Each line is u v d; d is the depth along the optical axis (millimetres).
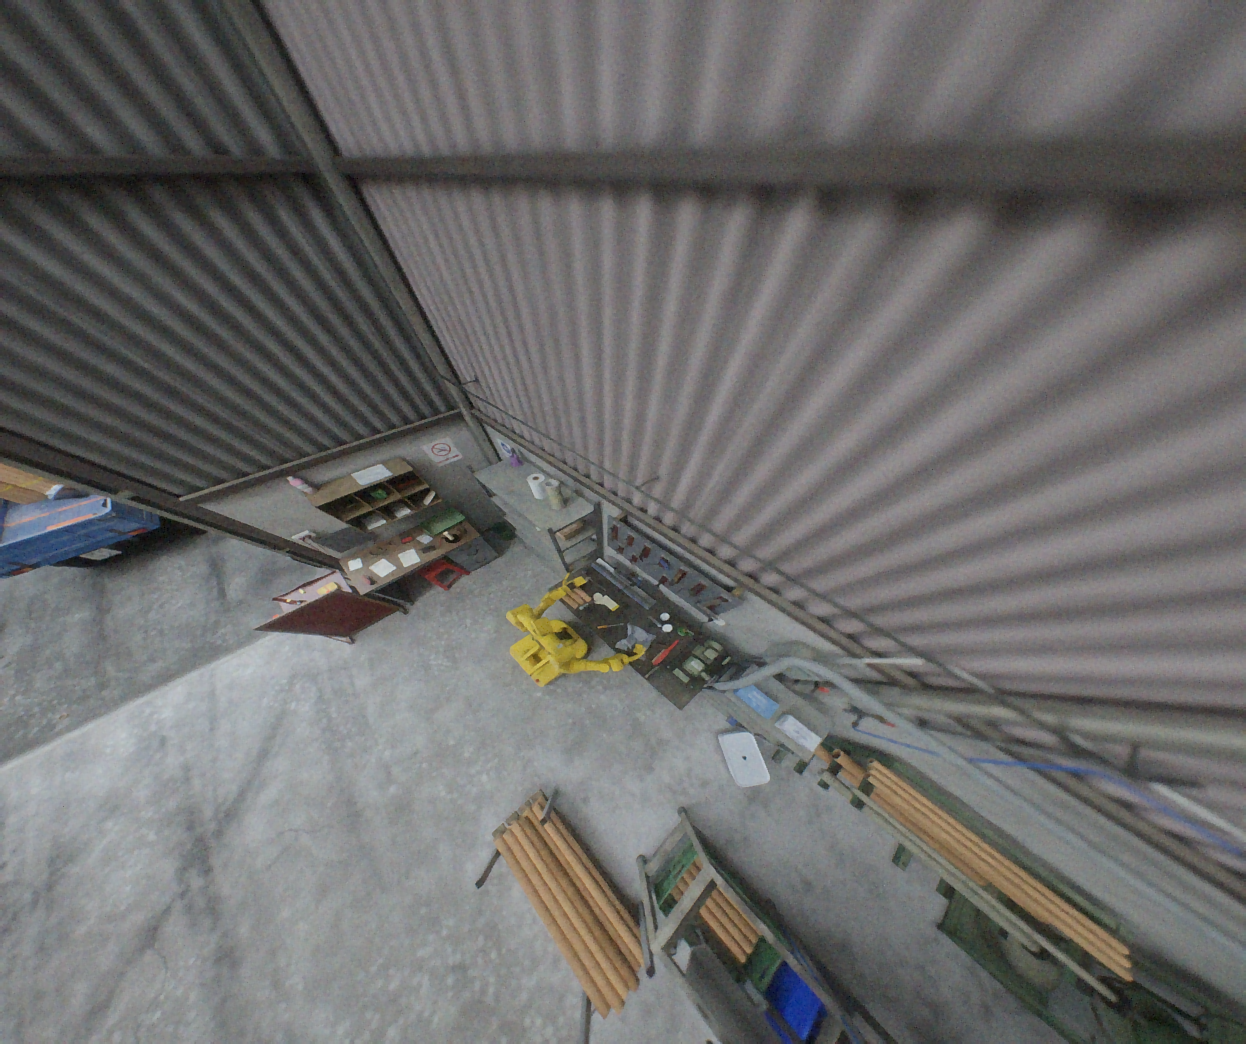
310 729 2463
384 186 1132
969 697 905
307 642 2913
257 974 1716
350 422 1952
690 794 2207
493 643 2906
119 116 929
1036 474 521
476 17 572
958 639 852
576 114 581
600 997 1547
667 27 432
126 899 1892
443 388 2157
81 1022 1620
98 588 3287
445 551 2759
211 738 2424
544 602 2140
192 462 1627
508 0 525
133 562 3503
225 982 1699
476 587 3293
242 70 988
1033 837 1335
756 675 1498
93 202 998
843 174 393
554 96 595
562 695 2620
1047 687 786
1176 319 350
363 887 1923
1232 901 861
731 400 799
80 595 3233
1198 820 778
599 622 2244
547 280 945
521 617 1805
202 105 984
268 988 1686
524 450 2237
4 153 876
